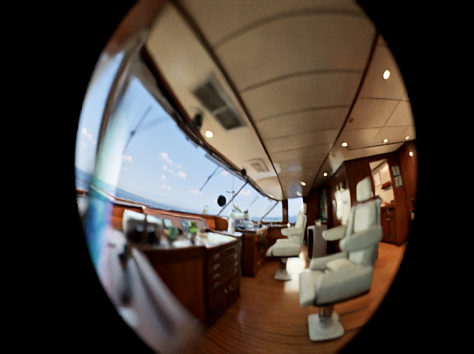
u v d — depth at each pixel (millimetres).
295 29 330
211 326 624
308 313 707
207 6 242
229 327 658
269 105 858
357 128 998
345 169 1807
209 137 1206
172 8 180
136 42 196
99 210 61
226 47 452
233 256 1309
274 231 3109
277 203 4928
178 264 585
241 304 1080
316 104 764
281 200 4881
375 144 1129
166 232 889
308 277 763
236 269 1320
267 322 734
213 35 380
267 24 337
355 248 434
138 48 225
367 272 321
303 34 341
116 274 114
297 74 580
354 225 741
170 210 1540
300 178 2714
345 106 678
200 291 688
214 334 530
